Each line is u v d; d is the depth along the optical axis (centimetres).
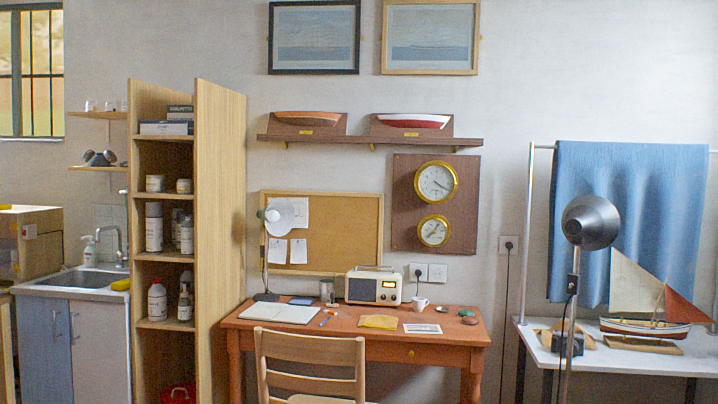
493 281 223.6
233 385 198.6
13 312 259.1
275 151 231.9
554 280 203.9
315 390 145.6
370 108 224.2
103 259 247.7
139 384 196.7
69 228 250.0
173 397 204.4
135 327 192.9
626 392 219.9
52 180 248.9
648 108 208.3
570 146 199.8
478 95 217.4
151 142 200.0
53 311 190.5
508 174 218.6
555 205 200.8
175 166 220.8
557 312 221.0
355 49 220.6
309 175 230.7
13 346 261.0
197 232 185.3
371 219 226.4
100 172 244.9
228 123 210.6
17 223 204.4
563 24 210.0
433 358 187.1
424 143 213.8
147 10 234.3
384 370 234.1
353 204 226.9
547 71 212.6
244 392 242.5
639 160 195.2
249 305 217.6
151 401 206.3
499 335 225.4
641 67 207.3
